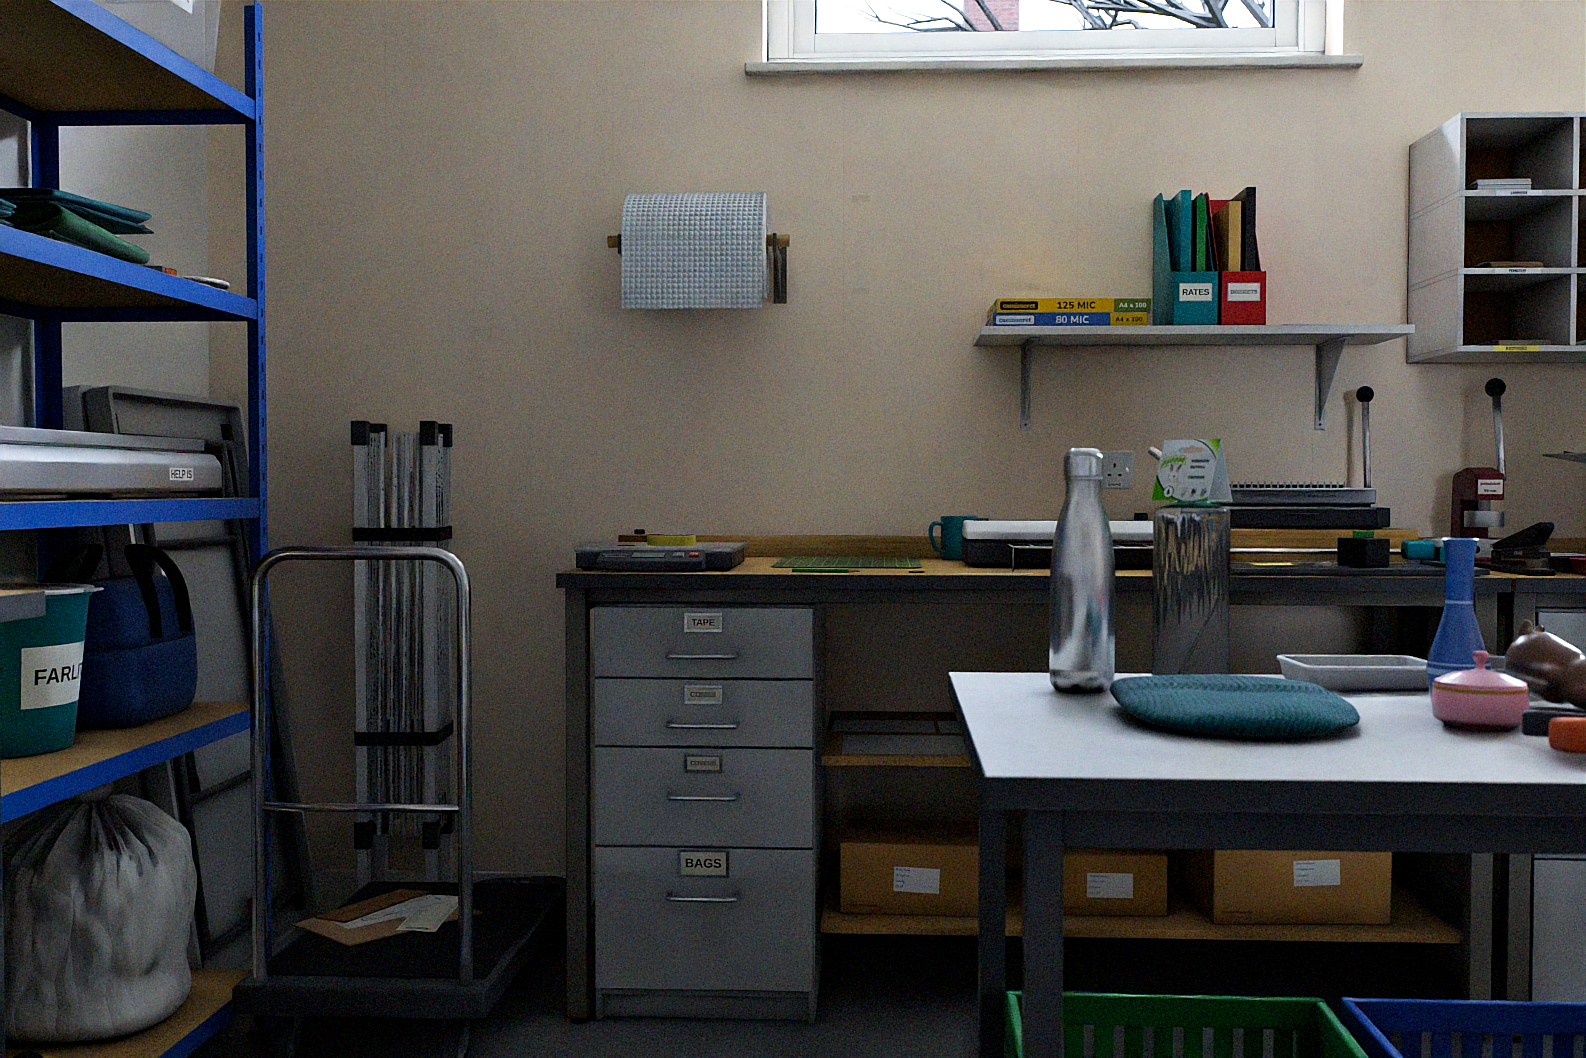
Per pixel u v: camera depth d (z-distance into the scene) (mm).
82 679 2498
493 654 3569
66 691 2315
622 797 2896
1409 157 3423
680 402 3527
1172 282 3223
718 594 2873
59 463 2185
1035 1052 1217
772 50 3621
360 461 3350
